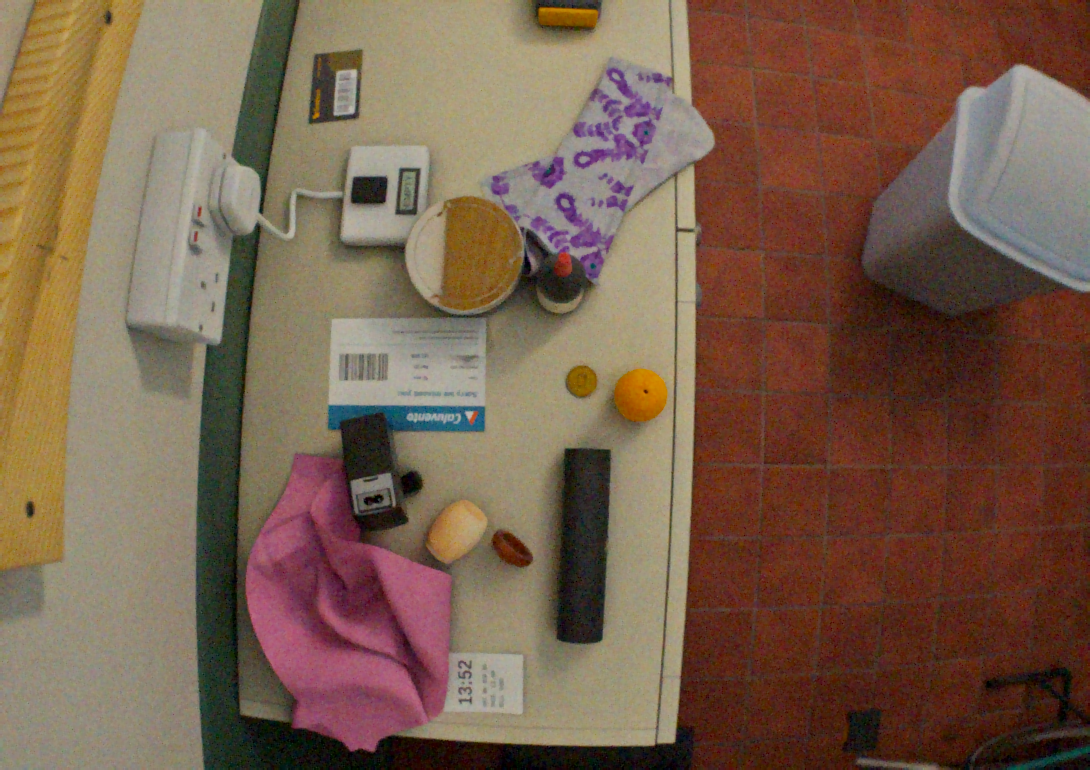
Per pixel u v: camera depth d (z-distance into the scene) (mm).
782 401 1600
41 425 333
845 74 1685
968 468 1581
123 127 449
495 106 750
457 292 679
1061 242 1065
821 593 1557
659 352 723
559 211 734
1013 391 1600
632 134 742
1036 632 1535
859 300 1623
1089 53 1712
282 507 681
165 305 483
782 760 1513
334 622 657
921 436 1590
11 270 301
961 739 1509
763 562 1563
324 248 734
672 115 746
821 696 1529
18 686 337
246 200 541
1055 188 1018
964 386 1602
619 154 740
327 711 664
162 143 496
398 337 724
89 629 426
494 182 739
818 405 1598
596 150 741
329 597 667
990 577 1553
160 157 495
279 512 677
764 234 1639
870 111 1674
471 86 753
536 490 709
